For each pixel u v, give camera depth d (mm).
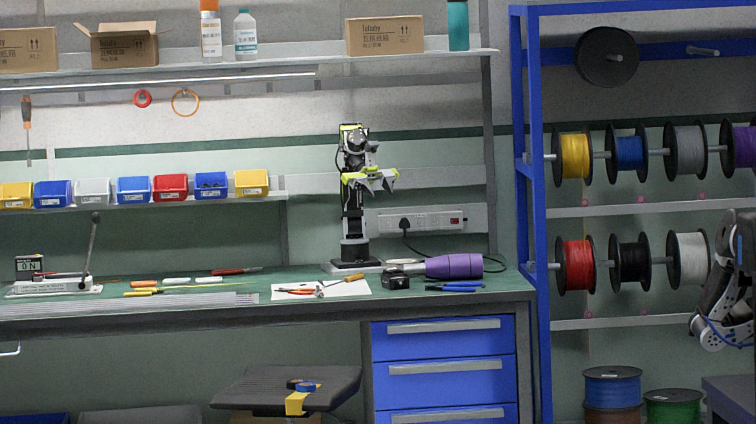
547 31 6160
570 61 6112
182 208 6151
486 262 6032
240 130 6133
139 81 5816
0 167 6095
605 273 6273
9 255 6132
